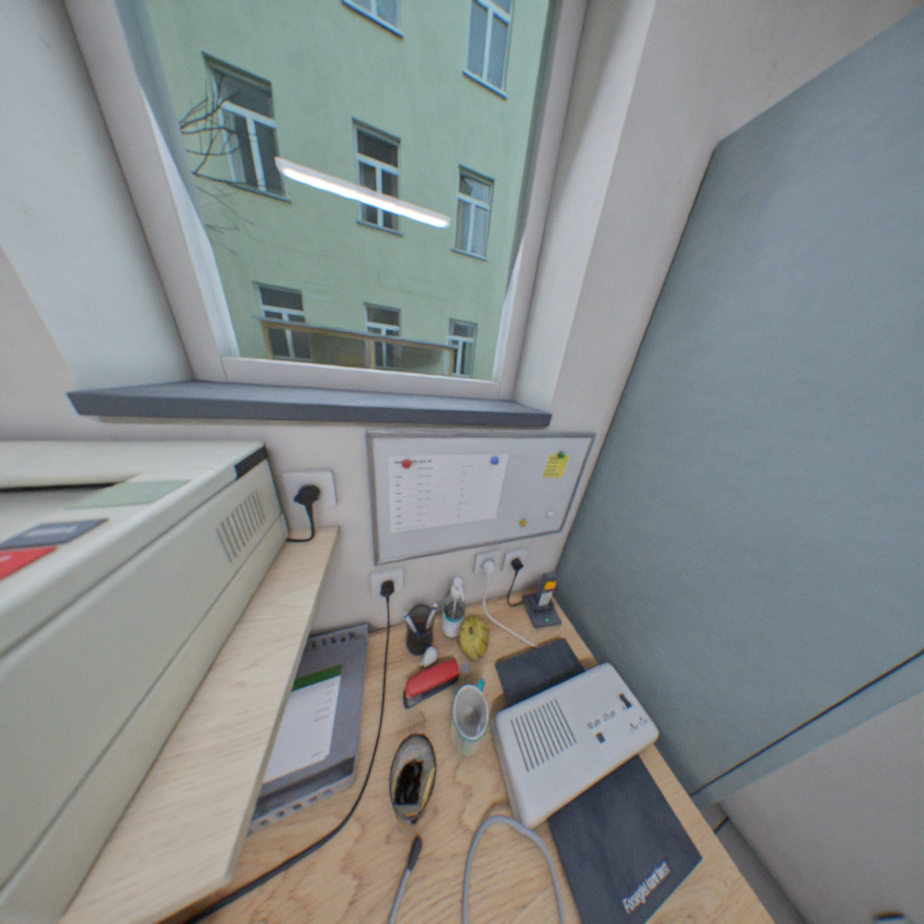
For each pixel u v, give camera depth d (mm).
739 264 379
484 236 6414
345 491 449
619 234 416
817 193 309
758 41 363
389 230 5557
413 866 341
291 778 405
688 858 358
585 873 339
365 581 562
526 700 485
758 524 364
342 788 392
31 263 246
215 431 344
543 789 379
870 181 274
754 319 364
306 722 467
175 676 203
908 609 258
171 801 171
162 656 192
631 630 564
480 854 360
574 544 739
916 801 511
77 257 282
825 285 304
